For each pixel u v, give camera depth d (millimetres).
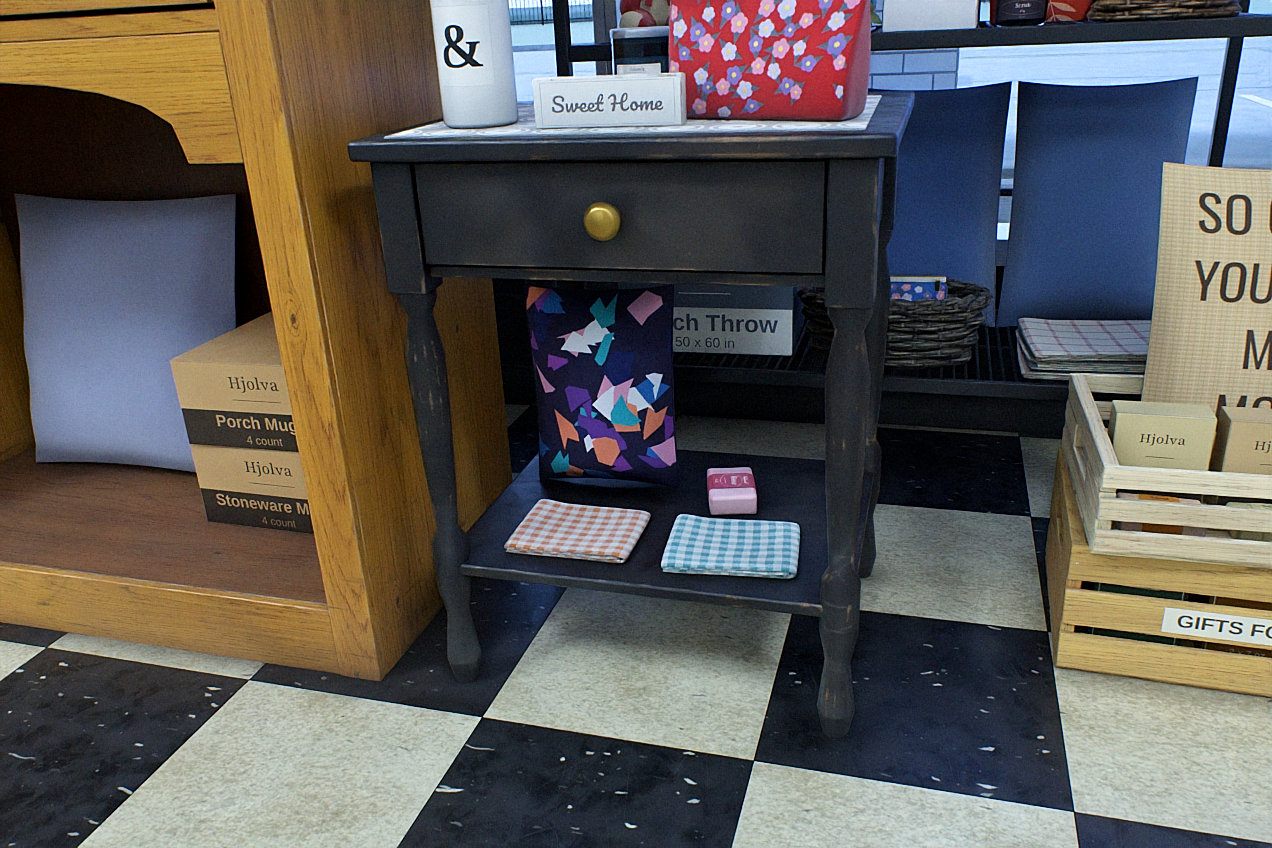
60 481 1557
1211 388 1161
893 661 1181
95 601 1285
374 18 1085
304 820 990
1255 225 1125
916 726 1074
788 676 1165
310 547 1321
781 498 1232
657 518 1199
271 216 993
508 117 977
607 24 1714
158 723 1140
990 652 1188
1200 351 1160
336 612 1170
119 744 1110
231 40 934
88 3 957
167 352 1450
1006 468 1644
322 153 1010
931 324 1361
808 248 874
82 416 1505
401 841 959
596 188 908
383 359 1149
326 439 1079
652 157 864
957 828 940
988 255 1514
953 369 1395
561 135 898
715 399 1916
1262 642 1061
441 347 1038
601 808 986
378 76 1100
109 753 1096
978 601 1289
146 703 1175
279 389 1278
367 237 1100
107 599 1277
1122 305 1453
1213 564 1047
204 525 1394
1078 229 1445
